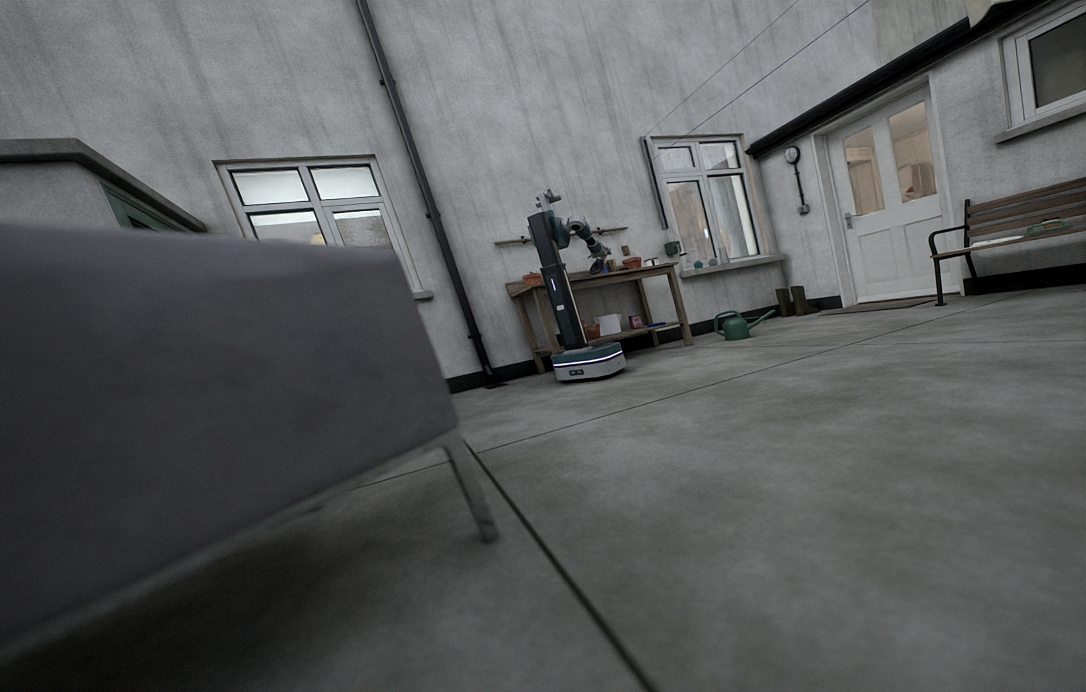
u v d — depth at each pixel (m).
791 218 3.943
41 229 0.355
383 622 0.594
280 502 0.467
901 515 0.607
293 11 2.634
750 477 0.820
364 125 2.805
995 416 0.879
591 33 3.361
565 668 0.455
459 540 0.795
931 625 0.420
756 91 3.990
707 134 3.815
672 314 3.757
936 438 0.831
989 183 2.672
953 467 0.710
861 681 0.378
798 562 0.551
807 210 3.752
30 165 1.514
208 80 2.497
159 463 0.383
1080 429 0.755
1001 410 0.904
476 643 0.518
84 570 0.334
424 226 2.969
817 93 4.275
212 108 2.509
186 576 0.871
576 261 3.400
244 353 0.460
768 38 4.015
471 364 3.131
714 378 1.818
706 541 0.637
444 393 0.720
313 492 0.501
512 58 3.142
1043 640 0.383
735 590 0.522
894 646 0.406
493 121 3.112
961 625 0.414
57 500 0.328
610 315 3.222
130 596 0.367
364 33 2.782
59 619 0.331
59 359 0.343
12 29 2.195
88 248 0.374
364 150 2.812
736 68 3.894
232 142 2.552
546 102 3.252
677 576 0.570
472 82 3.045
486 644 0.513
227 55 2.524
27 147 1.474
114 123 2.354
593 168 3.418
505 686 0.447
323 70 2.707
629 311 3.597
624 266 3.528
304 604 0.680
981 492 0.625
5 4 2.181
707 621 0.482
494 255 3.157
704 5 3.737
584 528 0.748
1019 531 0.528
